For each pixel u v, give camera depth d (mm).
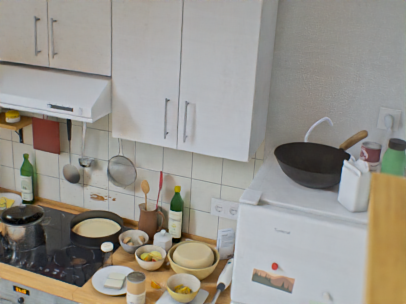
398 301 485
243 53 1830
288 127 2184
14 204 2697
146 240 2377
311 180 1715
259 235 1660
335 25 1997
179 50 1911
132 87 2024
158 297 2061
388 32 1937
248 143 1924
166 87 1973
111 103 2082
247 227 1667
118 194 2585
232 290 1761
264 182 1814
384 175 777
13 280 2151
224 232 2311
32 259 2245
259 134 2087
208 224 2454
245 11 1784
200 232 2483
